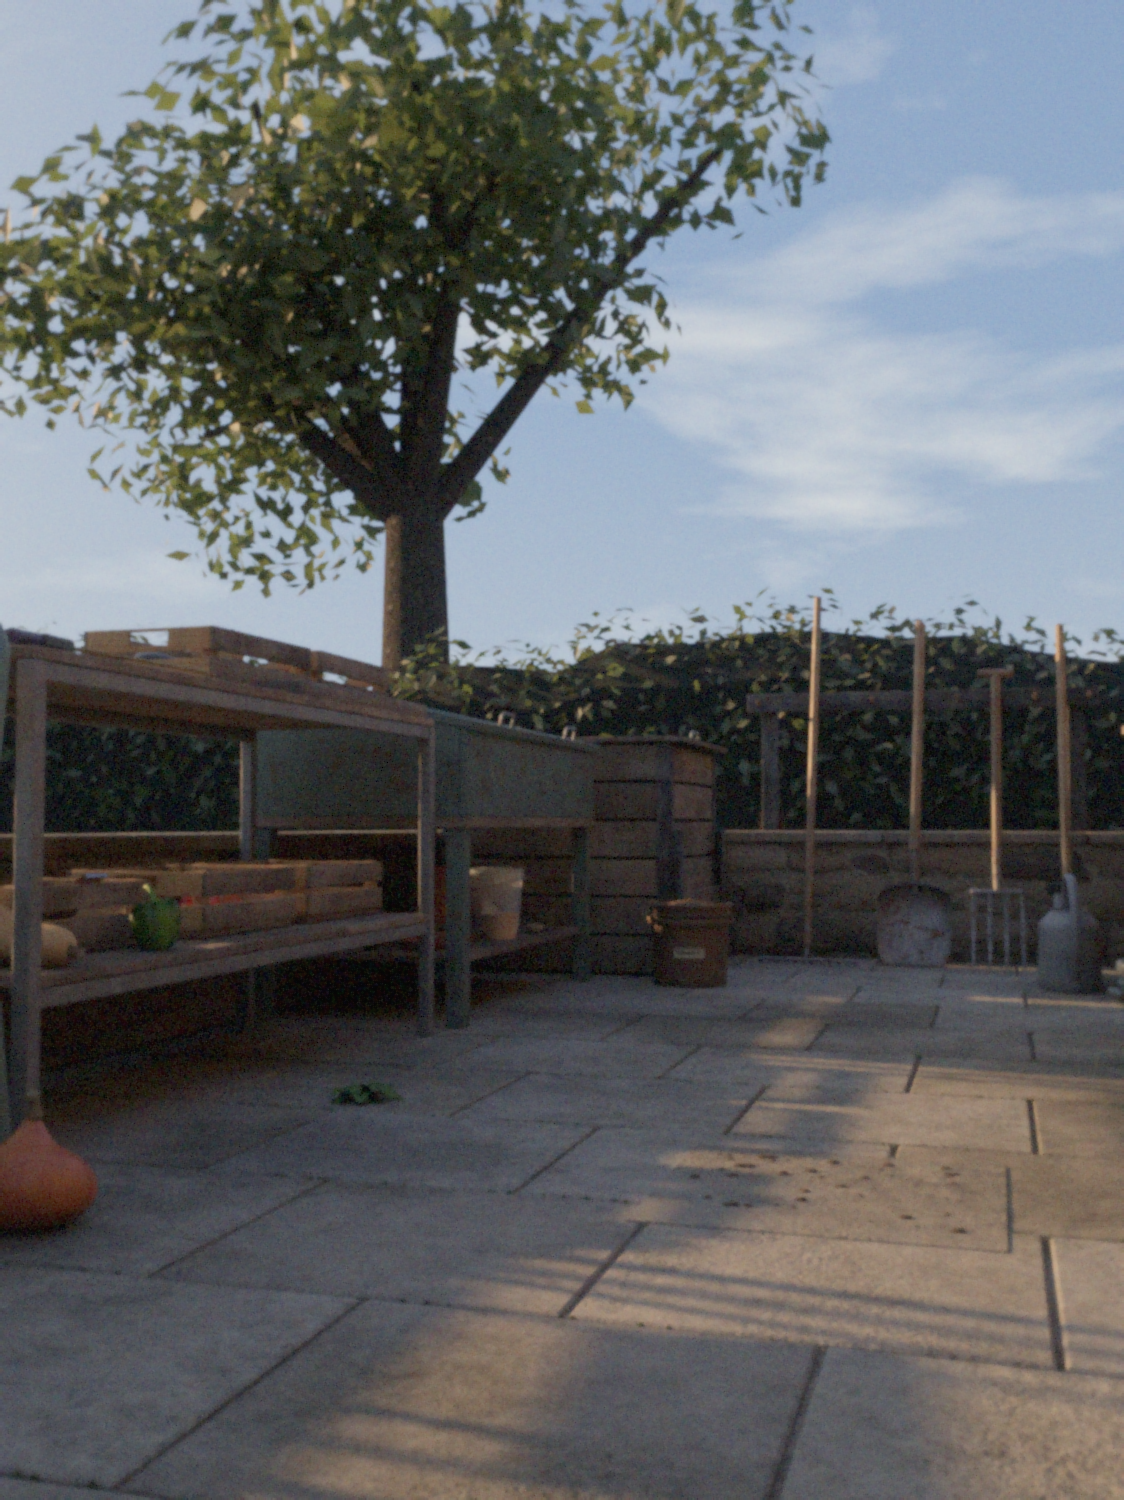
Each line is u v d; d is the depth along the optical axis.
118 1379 1.404
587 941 4.918
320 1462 1.221
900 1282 1.700
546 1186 2.141
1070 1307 1.619
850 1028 3.803
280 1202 2.058
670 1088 2.933
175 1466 1.214
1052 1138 2.486
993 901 5.670
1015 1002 4.375
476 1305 1.616
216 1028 3.783
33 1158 1.874
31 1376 1.413
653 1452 1.241
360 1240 1.865
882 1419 1.312
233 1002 3.944
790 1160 2.298
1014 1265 1.768
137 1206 2.032
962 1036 3.668
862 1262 1.776
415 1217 1.973
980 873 5.686
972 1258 1.795
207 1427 1.291
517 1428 1.288
